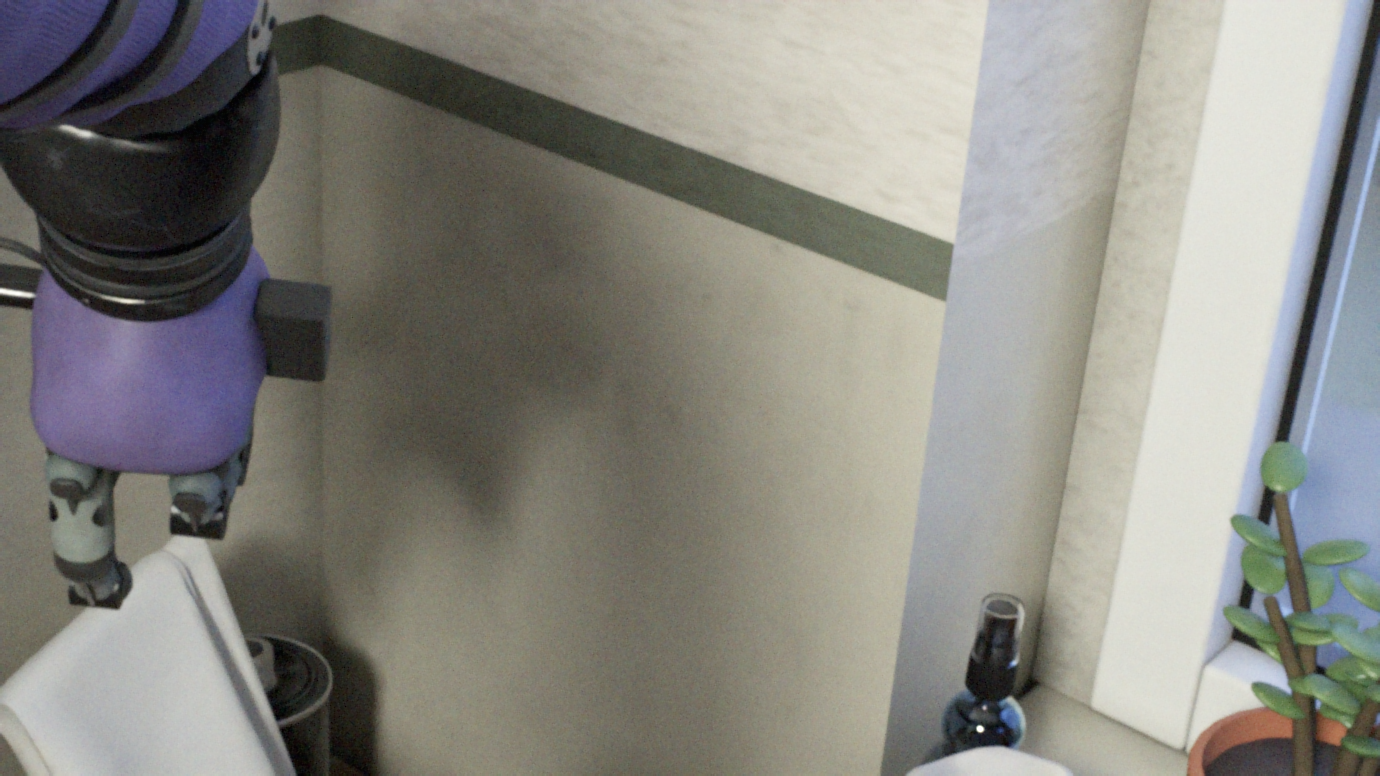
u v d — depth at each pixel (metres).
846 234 0.849
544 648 1.048
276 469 1.087
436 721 1.122
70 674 0.868
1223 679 0.957
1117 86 0.883
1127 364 0.940
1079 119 0.866
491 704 1.088
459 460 1.043
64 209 0.578
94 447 0.637
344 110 1.015
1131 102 0.899
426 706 1.123
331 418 1.097
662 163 0.899
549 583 1.030
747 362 0.905
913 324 0.843
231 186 0.579
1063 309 0.916
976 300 0.850
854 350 0.866
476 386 1.018
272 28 0.568
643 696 1.013
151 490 1.024
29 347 0.937
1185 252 0.901
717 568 0.955
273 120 0.583
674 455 0.950
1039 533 0.979
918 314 0.840
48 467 0.653
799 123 0.847
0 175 0.894
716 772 0.998
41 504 0.973
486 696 1.089
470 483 1.044
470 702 1.098
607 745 1.041
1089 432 0.964
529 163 0.949
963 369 0.861
